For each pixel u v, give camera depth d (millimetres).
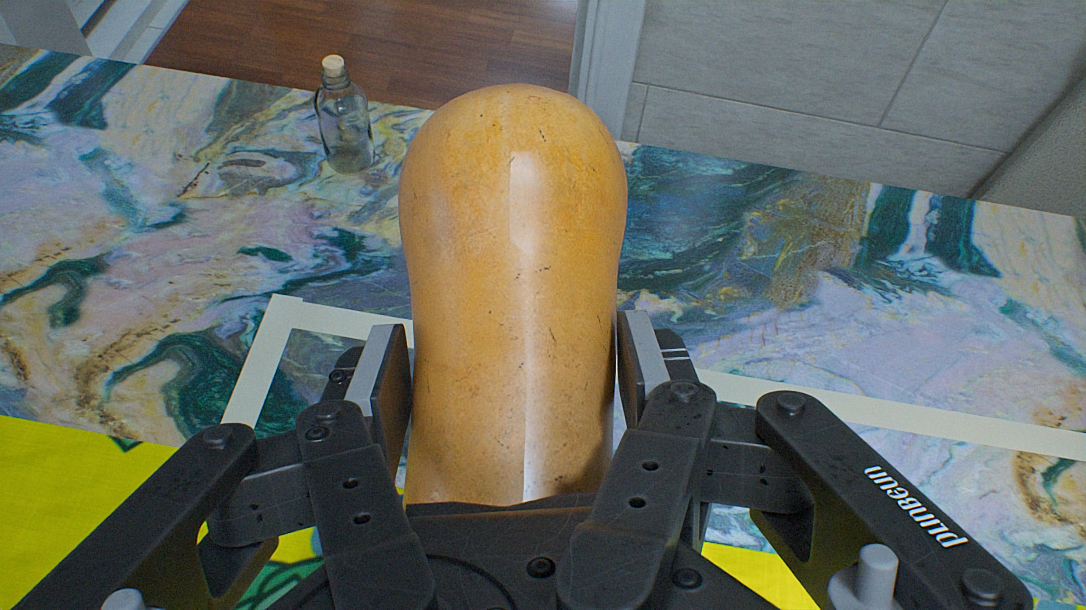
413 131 686
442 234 185
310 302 586
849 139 1073
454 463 172
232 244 609
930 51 942
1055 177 917
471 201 181
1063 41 898
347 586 99
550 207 182
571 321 180
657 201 661
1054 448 561
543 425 172
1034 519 531
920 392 579
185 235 611
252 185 642
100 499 496
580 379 179
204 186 638
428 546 117
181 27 1969
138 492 131
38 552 476
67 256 593
